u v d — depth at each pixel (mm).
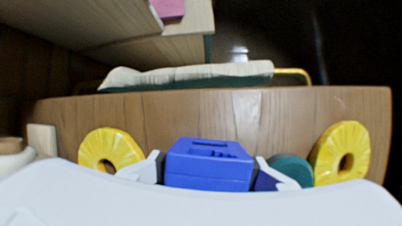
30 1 141
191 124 132
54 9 178
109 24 258
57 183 53
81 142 159
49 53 298
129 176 76
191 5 299
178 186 82
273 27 913
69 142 164
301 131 109
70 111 165
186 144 106
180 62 536
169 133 136
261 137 118
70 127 164
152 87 248
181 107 134
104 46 345
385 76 609
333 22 778
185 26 301
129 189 57
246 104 122
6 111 194
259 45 937
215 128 127
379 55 629
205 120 130
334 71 788
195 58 492
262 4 930
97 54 408
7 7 129
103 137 138
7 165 95
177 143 107
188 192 57
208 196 54
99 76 506
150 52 428
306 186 73
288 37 886
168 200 52
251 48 950
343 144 87
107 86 257
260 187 80
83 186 55
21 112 199
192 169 81
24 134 195
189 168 81
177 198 53
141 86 248
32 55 250
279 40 903
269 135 117
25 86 239
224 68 214
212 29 288
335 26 774
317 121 106
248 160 75
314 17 825
